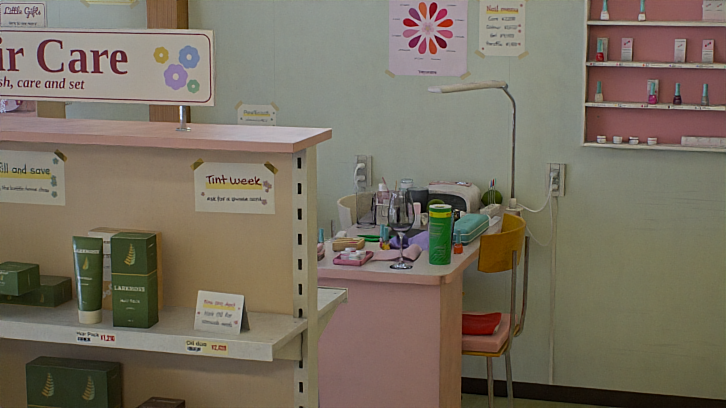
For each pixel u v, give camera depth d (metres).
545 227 5.243
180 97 2.798
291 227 2.773
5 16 5.276
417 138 5.329
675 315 5.156
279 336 2.645
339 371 4.302
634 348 5.221
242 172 2.783
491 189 5.279
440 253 4.248
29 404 2.912
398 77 5.311
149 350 2.658
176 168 2.824
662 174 5.084
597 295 5.228
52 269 2.946
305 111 5.442
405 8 5.256
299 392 2.805
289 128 2.844
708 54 4.927
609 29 5.044
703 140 4.964
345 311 4.264
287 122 5.472
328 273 4.232
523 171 5.232
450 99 5.267
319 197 5.485
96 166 2.876
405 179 5.370
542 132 5.186
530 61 5.155
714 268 5.086
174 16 5.416
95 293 2.725
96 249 2.716
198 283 2.853
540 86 5.160
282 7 5.399
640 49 5.024
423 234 4.600
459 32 5.212
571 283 5.249
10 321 2.741
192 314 2.807
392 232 4.842
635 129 5.077
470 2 5.184
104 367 2.876
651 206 5.115
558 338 5.299
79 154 2.883
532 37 5.139
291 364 2.823
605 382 5.275
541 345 5.323
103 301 2.838
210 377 2.881
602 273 5.209
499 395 5.397
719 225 5.055
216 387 2.881
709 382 5.161
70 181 2.899
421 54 5.268
